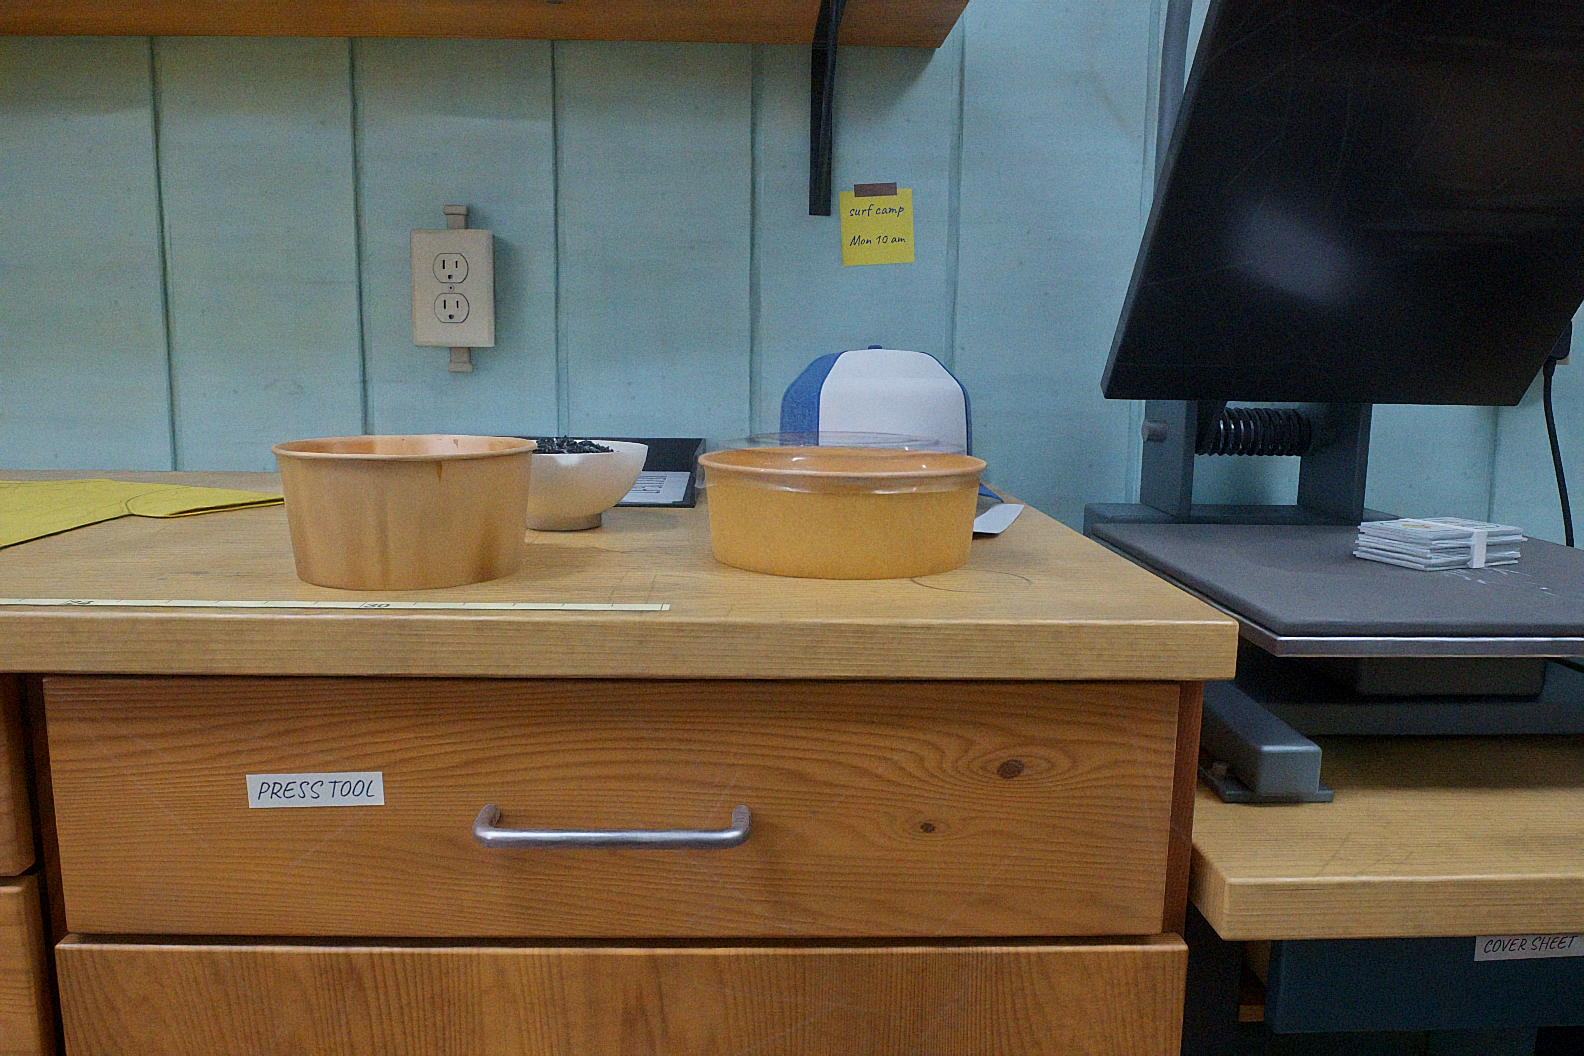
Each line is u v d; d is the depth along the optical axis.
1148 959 0.617
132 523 0.840
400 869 0.596
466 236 1.139
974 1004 0.618
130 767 0.583
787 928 0.608
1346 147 0.829
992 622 0.575
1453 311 0.937
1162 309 0.933
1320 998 0.676
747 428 1.214
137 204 1.159
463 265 1.141
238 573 0.662
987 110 1.172
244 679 0.579
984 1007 0.619
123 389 1.187
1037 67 1.167
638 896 0.602
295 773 0.586
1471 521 0.883
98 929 0.596
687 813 0.596
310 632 0.564
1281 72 0.787
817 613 0.582
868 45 1.149
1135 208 1.192
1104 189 1.188
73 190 1.154
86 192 1.155
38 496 0.948
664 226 1.179
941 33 1.101
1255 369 0.980
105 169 1.152
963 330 1.206
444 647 0.567
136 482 1.066
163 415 1.192
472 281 1.145
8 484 1.049
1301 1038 1.346
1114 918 0.613
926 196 1.183
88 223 1.160
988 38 1.161
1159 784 0.602
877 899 0.607
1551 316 0.942
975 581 0.670
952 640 0.575
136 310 1.175
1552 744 0.816
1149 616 0.586
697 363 1.202
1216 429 1.099
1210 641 0.579
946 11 1.029
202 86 1.143
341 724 0.583
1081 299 1.205
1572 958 0.678
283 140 1.154
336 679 0.581
